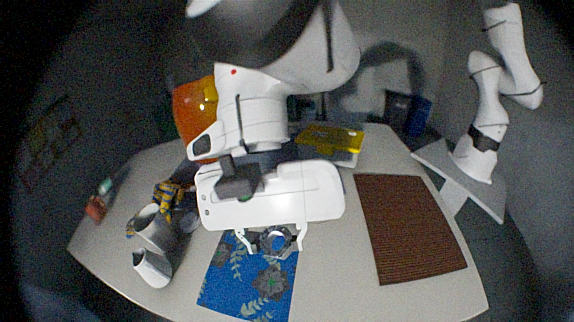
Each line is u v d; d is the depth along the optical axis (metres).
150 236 0.234
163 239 0.263
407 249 0.290
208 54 0.065
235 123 0.150
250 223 0.212
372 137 0.607
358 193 0.392
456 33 1.060
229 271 0.269
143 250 0.205
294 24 0.057
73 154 0.530
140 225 0.242
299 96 2.032
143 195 0.422
